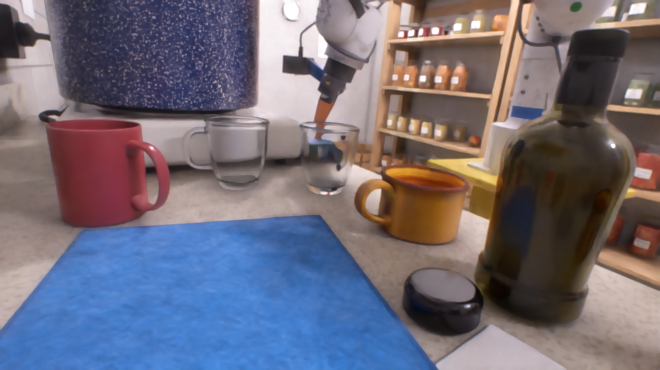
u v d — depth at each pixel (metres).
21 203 0.380
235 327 0.217
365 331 0.223
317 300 0.251
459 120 2.231
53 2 0.464
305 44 2.523
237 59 0.549
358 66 0.615
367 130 3.055
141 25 0.454
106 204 0.335
